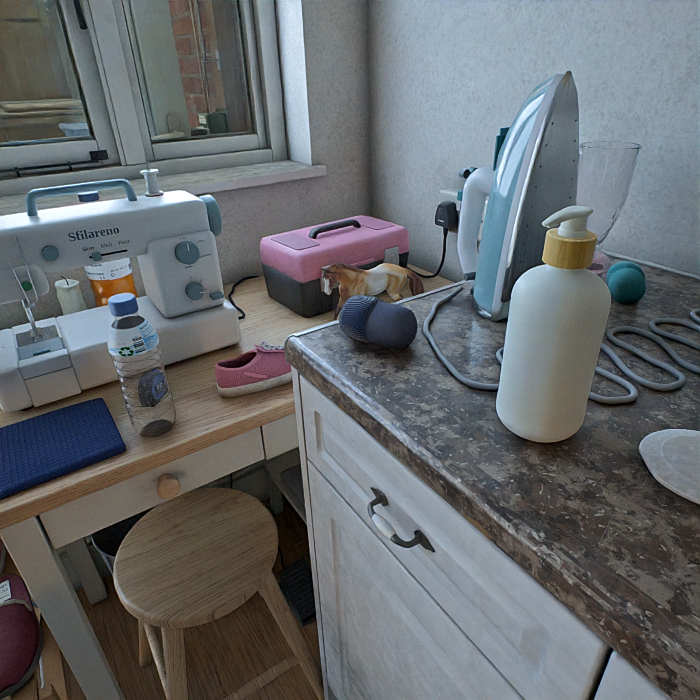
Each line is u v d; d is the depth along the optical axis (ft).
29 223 2.380
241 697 3.146
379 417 1.609
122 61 3.497
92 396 2.681
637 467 1.354
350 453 1.908
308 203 4.278
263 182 3.887
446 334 2.058
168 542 3.052
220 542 3.041
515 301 1.318
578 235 1.215
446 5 3.287
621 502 1.249
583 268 1.232
